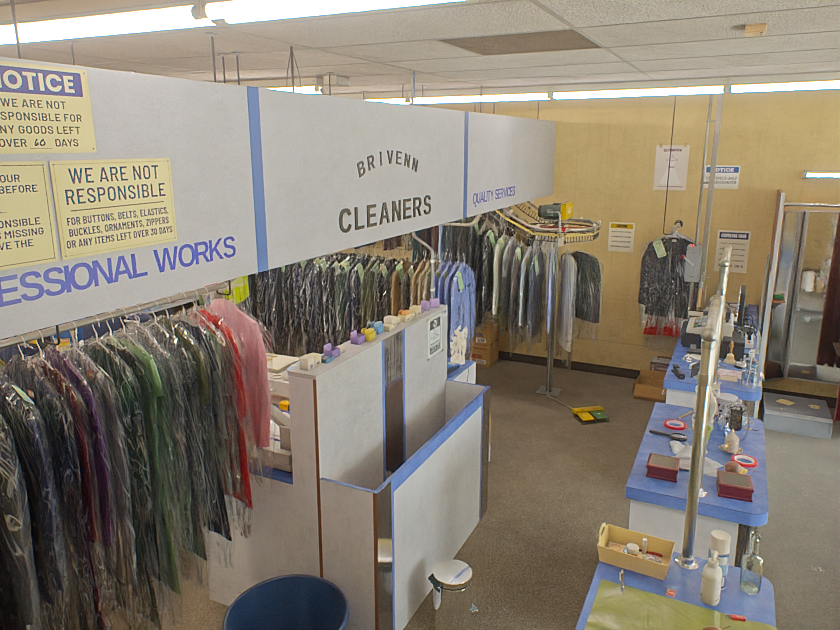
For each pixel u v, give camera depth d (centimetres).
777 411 575.7
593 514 447.4
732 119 614.9
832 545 415.1
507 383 690.4
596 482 489.3
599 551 246.2
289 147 290.8
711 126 623.5
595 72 419.9
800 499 467.6
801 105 589.6
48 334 223.0
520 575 384.6
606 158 670.4
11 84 180.3
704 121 625.2
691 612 221.2
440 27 254.0
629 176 664.3
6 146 180.6
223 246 259.6
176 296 272.2
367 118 347.5
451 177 454.9
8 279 184.7
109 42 295.2
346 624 291.5
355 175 342.3
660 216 659.3
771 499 467.3
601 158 672.6
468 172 482.0
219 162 253.2
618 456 529.8
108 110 207.8
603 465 515.0
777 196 602.5
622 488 481.0
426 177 419.1
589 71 413.6
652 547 251.7
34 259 190.7
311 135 304.5
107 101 207.2
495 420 598.3
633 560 240.3
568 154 686.1
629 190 667.1
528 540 418.2
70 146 197.3
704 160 555.0
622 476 498.2
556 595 367.9
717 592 223.0
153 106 223.0
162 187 229.3
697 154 633.5
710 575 222.3
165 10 188.3
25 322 190.4
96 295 210.4
